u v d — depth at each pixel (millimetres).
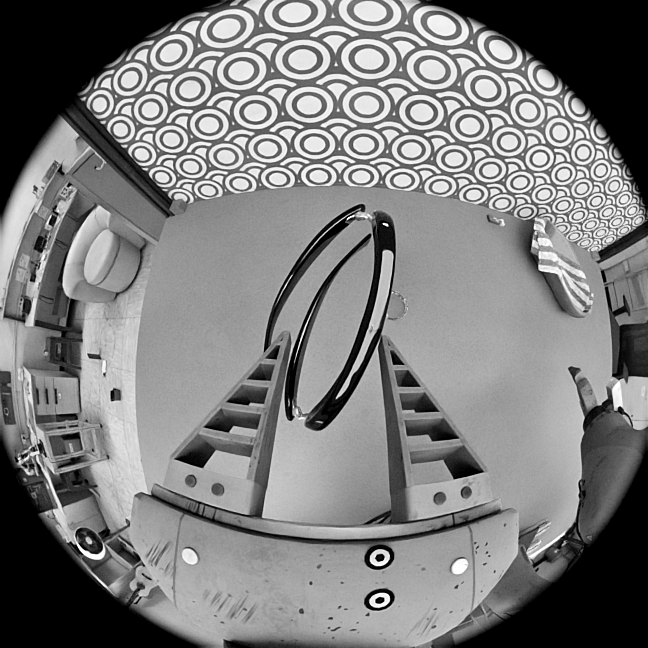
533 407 395
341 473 412
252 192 533
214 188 503
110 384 1369
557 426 373
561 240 380
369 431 424
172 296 500
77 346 1473
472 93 175
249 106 266
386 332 453
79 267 1074
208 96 218
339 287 473
